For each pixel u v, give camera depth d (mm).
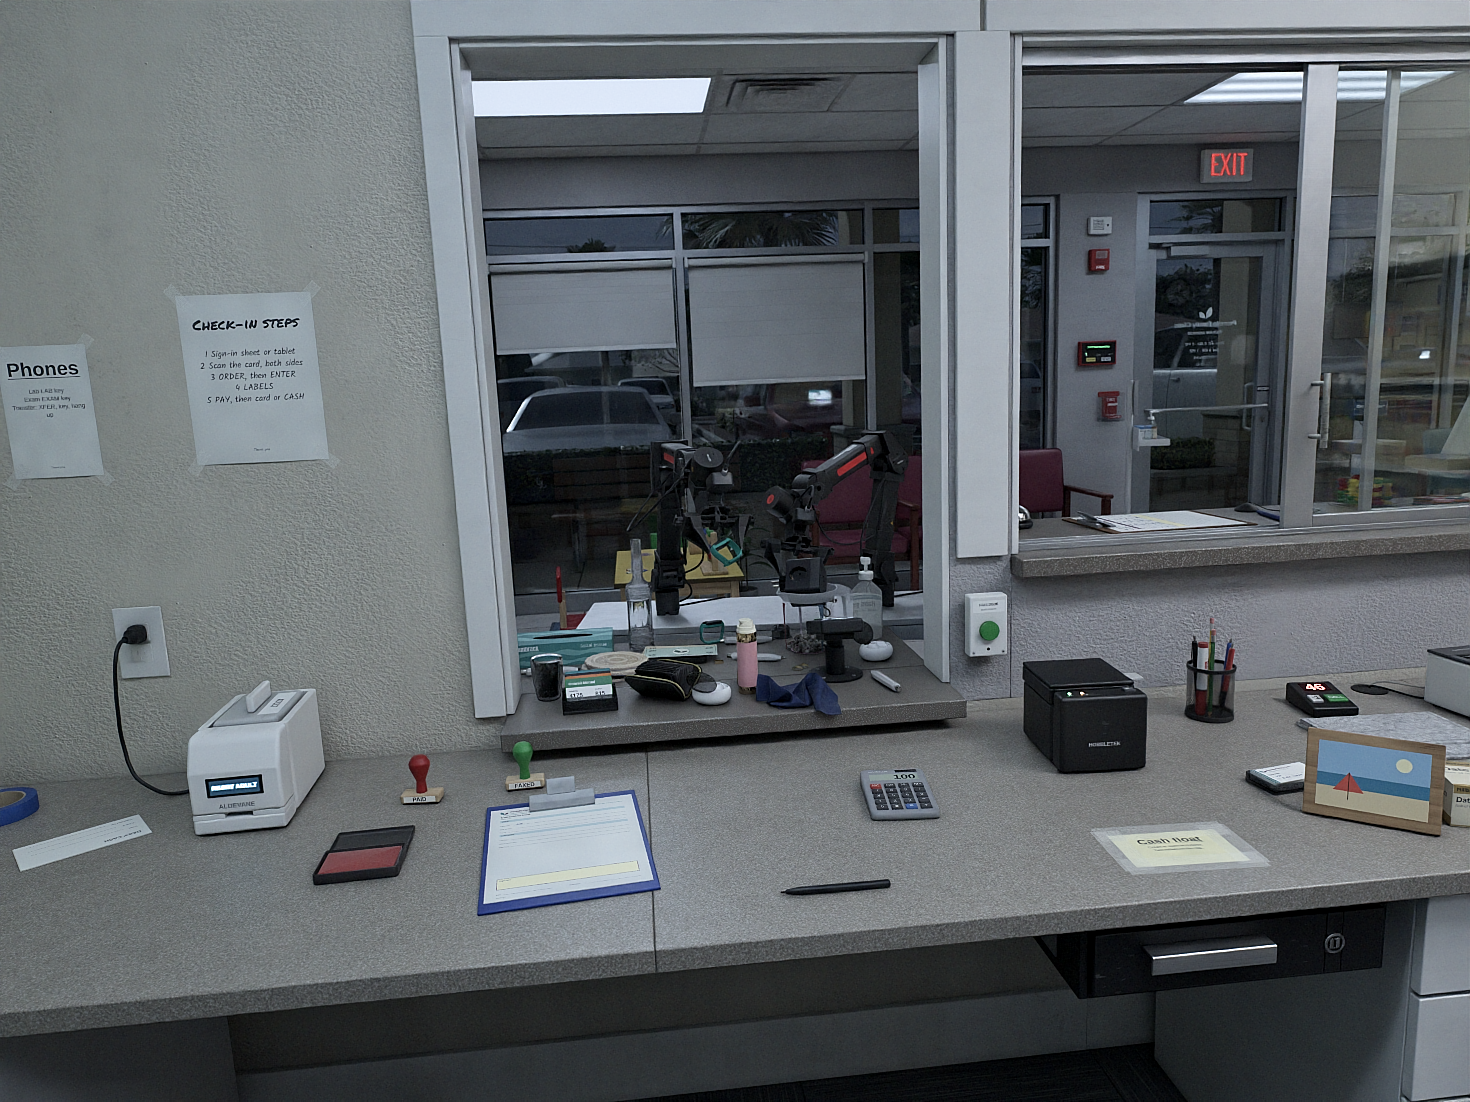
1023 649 1851
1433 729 1630
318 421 1653
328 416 1655
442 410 1672
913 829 1385
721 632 2208
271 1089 1829
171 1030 1550
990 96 1664
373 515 1689
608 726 1691
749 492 8133
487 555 1706
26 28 1515
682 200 5768
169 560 1667
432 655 1739
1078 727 1532
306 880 1313
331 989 1086
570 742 1688
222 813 1457
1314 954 1230
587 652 2077
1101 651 1867
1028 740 1700
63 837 1475
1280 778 1455
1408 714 1704
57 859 1403
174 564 1669
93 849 1431
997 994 1960
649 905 1212
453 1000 1852
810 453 8149
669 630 2331
